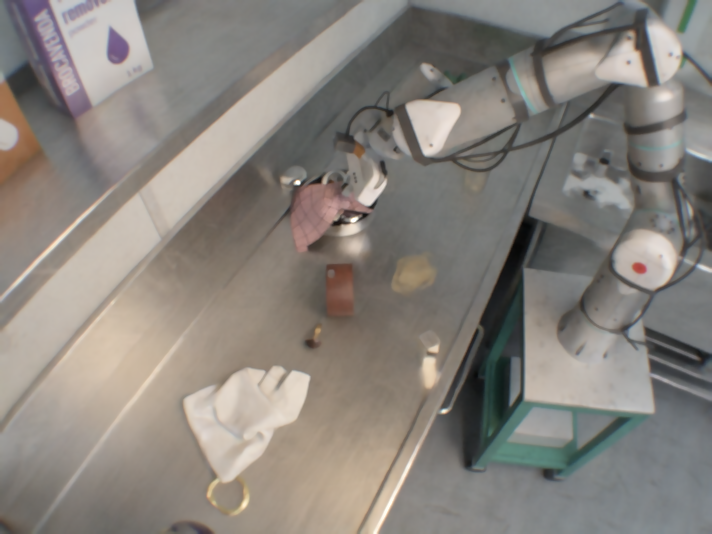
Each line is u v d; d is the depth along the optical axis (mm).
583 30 1462
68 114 541
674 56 618
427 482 1633
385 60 1657
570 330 1136
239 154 1147
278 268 1148
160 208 961
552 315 1218
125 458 864
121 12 525
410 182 1324
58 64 488
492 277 1112
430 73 923
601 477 1614
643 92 736
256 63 603
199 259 1119
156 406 933
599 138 1574
